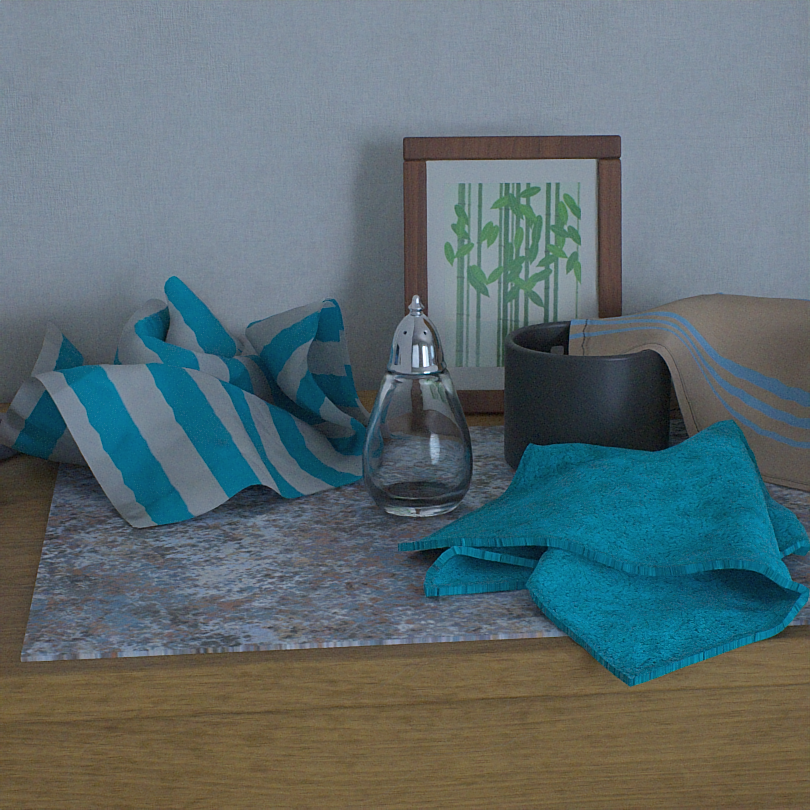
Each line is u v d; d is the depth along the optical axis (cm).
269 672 87.3
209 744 88.7
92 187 127.9
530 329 115.8
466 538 96.6
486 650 88.6
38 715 86.7
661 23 129.0
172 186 128.4
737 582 94.1
